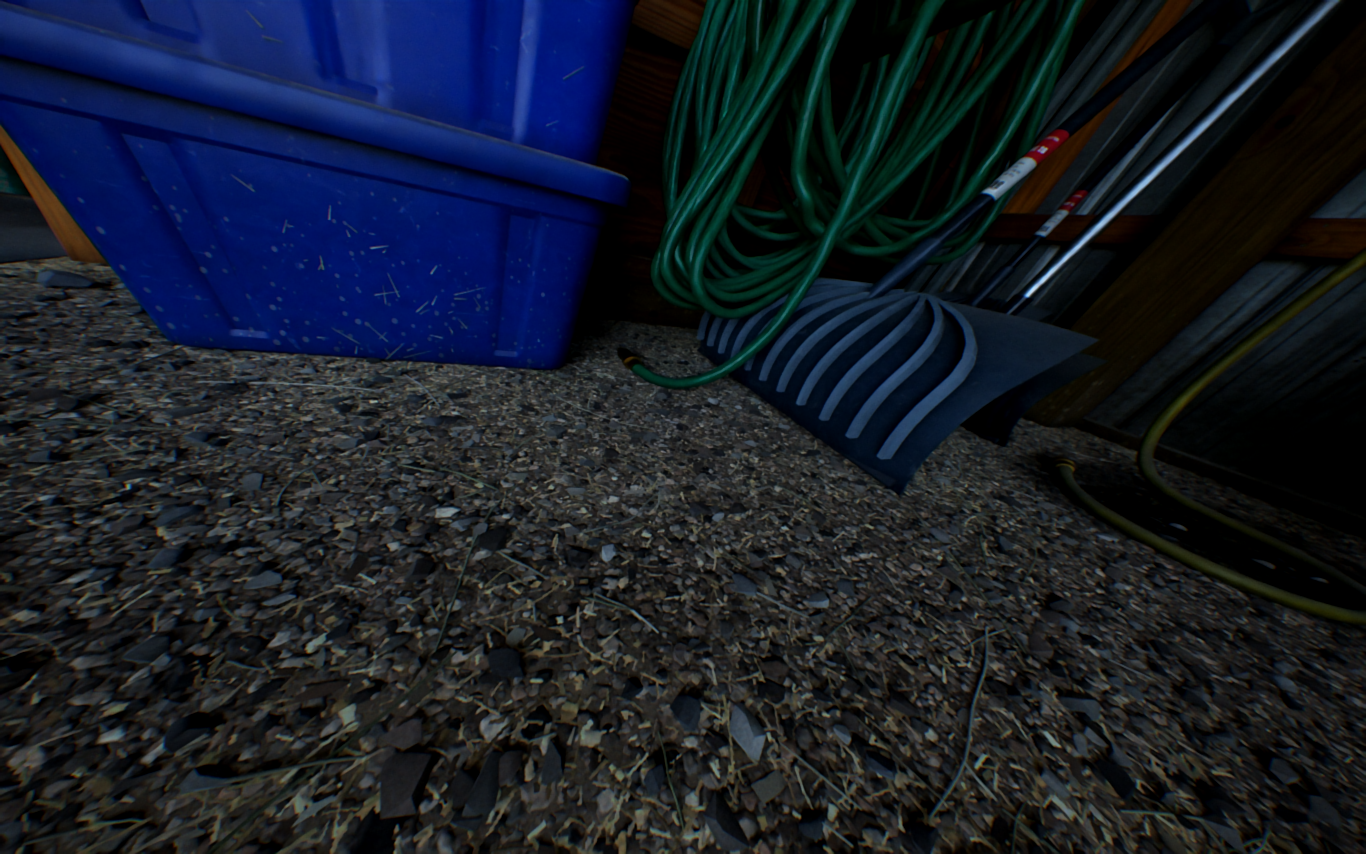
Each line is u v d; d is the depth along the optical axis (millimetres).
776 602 314
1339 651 399
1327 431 762
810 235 952
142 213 408
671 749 209
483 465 403
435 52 404
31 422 336
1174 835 219
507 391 579
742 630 285
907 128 761
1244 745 280
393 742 187
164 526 270
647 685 237
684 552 346
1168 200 957
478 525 323
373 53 396
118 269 438
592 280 1092
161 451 334
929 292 1256
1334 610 436
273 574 251
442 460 398
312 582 254
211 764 170
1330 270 765
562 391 620
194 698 190
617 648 254
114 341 491
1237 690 325
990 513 526
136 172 388
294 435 388
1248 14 818
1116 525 548
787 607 311
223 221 429
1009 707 270
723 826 182
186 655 205
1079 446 908
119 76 331
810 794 203
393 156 428
